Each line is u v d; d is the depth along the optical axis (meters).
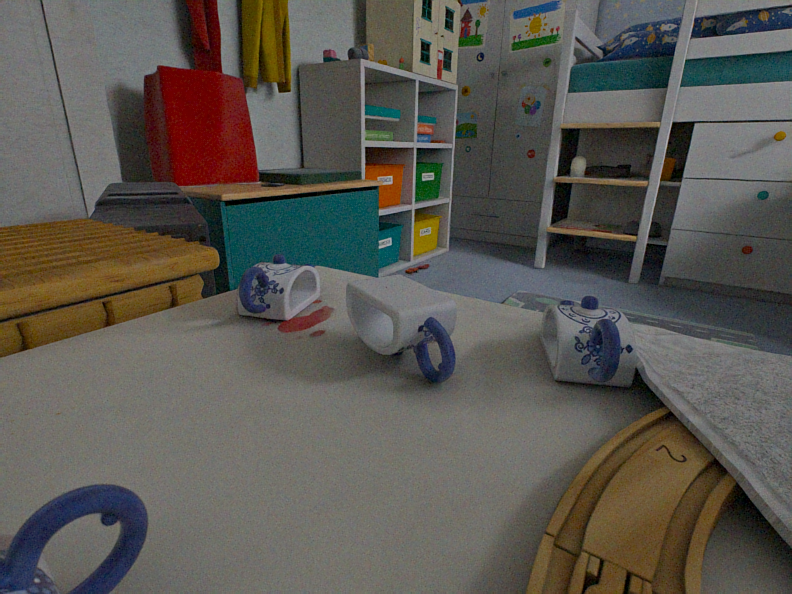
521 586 0.132
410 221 2.210
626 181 1.937
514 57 2.520
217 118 1.323
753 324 1.588
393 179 2.068
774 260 1.762
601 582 0.121
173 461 0.181
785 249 1.736
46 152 1.129
